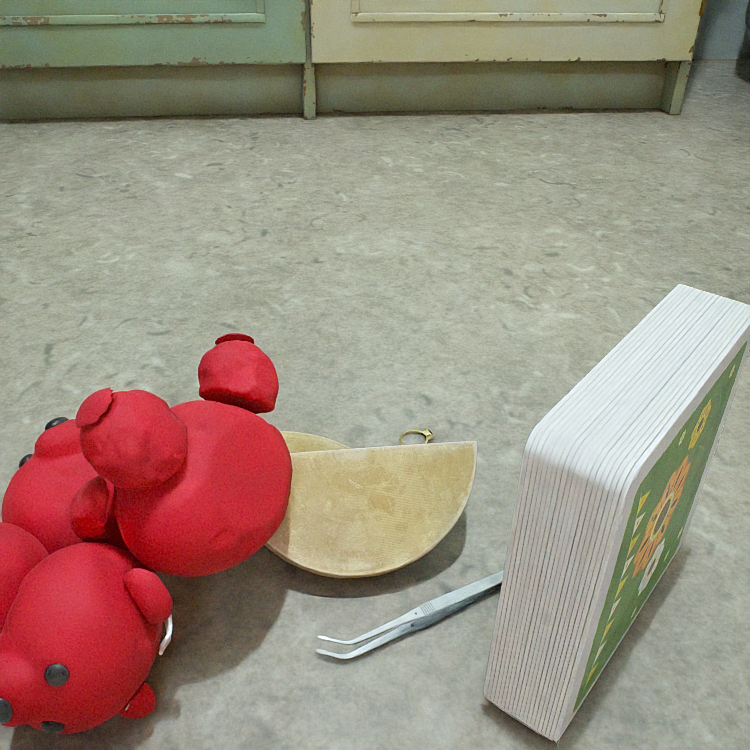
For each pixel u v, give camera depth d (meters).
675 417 0.287
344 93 1.188
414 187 0.937
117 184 0.931
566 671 0.322
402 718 0.362
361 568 0.412
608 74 1.217
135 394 0.318
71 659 0.302
